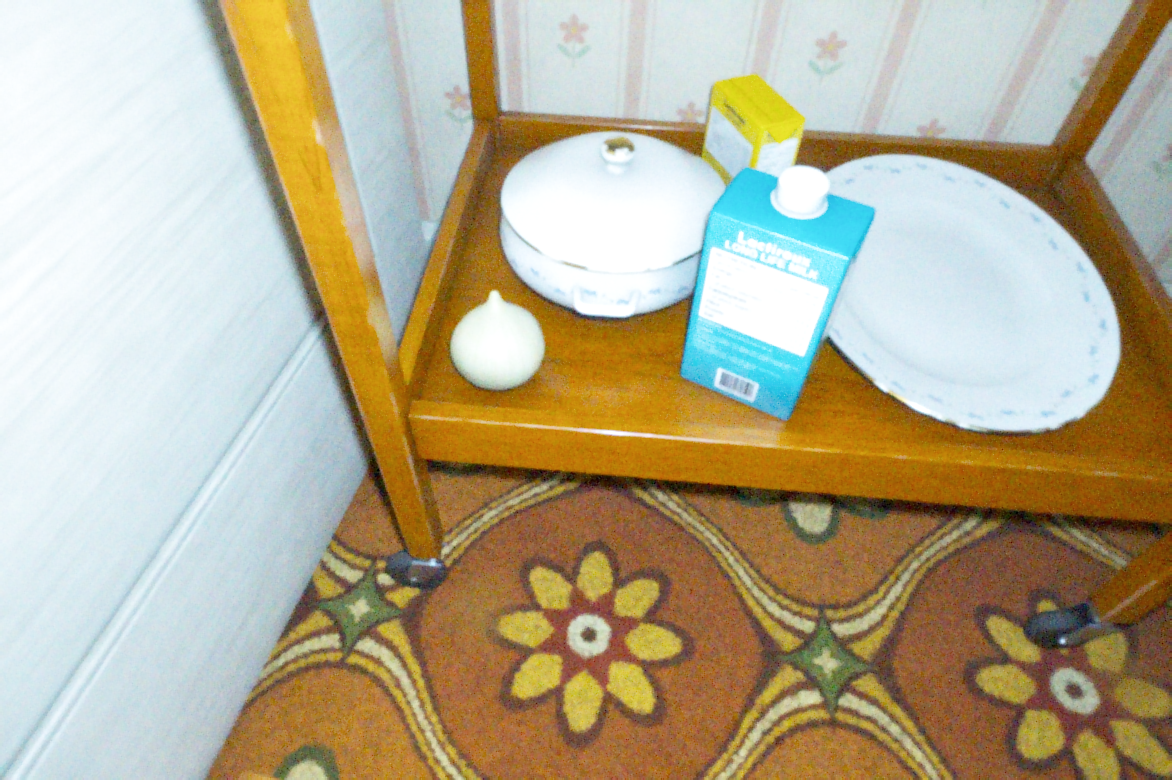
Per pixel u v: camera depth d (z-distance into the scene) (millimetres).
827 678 697
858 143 778
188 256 495
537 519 802
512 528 794
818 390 598
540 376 604
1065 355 599
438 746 653
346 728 662
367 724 664
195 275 506
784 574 764
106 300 435
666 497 822
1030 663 709
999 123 797
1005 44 735
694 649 713
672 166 604
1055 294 648
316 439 697
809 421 578
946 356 613
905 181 749
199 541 551
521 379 565
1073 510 544
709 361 575
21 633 423
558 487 828
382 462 560
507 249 617
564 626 725
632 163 604
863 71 771
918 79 771
